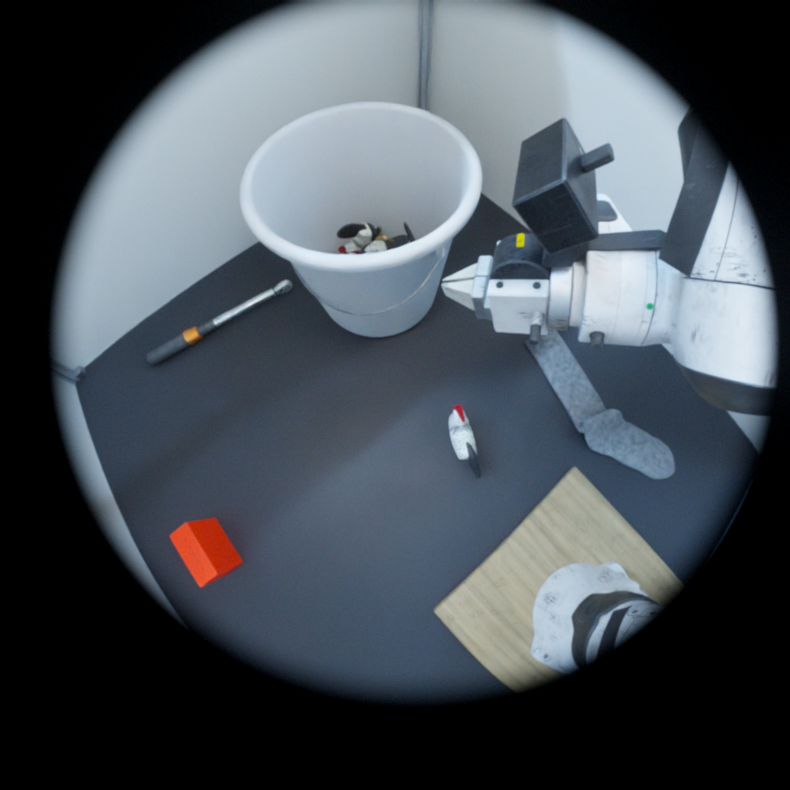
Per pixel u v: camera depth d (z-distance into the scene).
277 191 0.429
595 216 0.173
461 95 0.591
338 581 0.435
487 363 0.569
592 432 0.490
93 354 0.555
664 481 0.488
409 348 0.579
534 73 0.452
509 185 0.654
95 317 0.511
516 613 0.409
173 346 0.549
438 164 0.454
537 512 0.464
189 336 0.555
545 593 0.407
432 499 0.482
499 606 0.413
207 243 0.587
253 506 0.472
